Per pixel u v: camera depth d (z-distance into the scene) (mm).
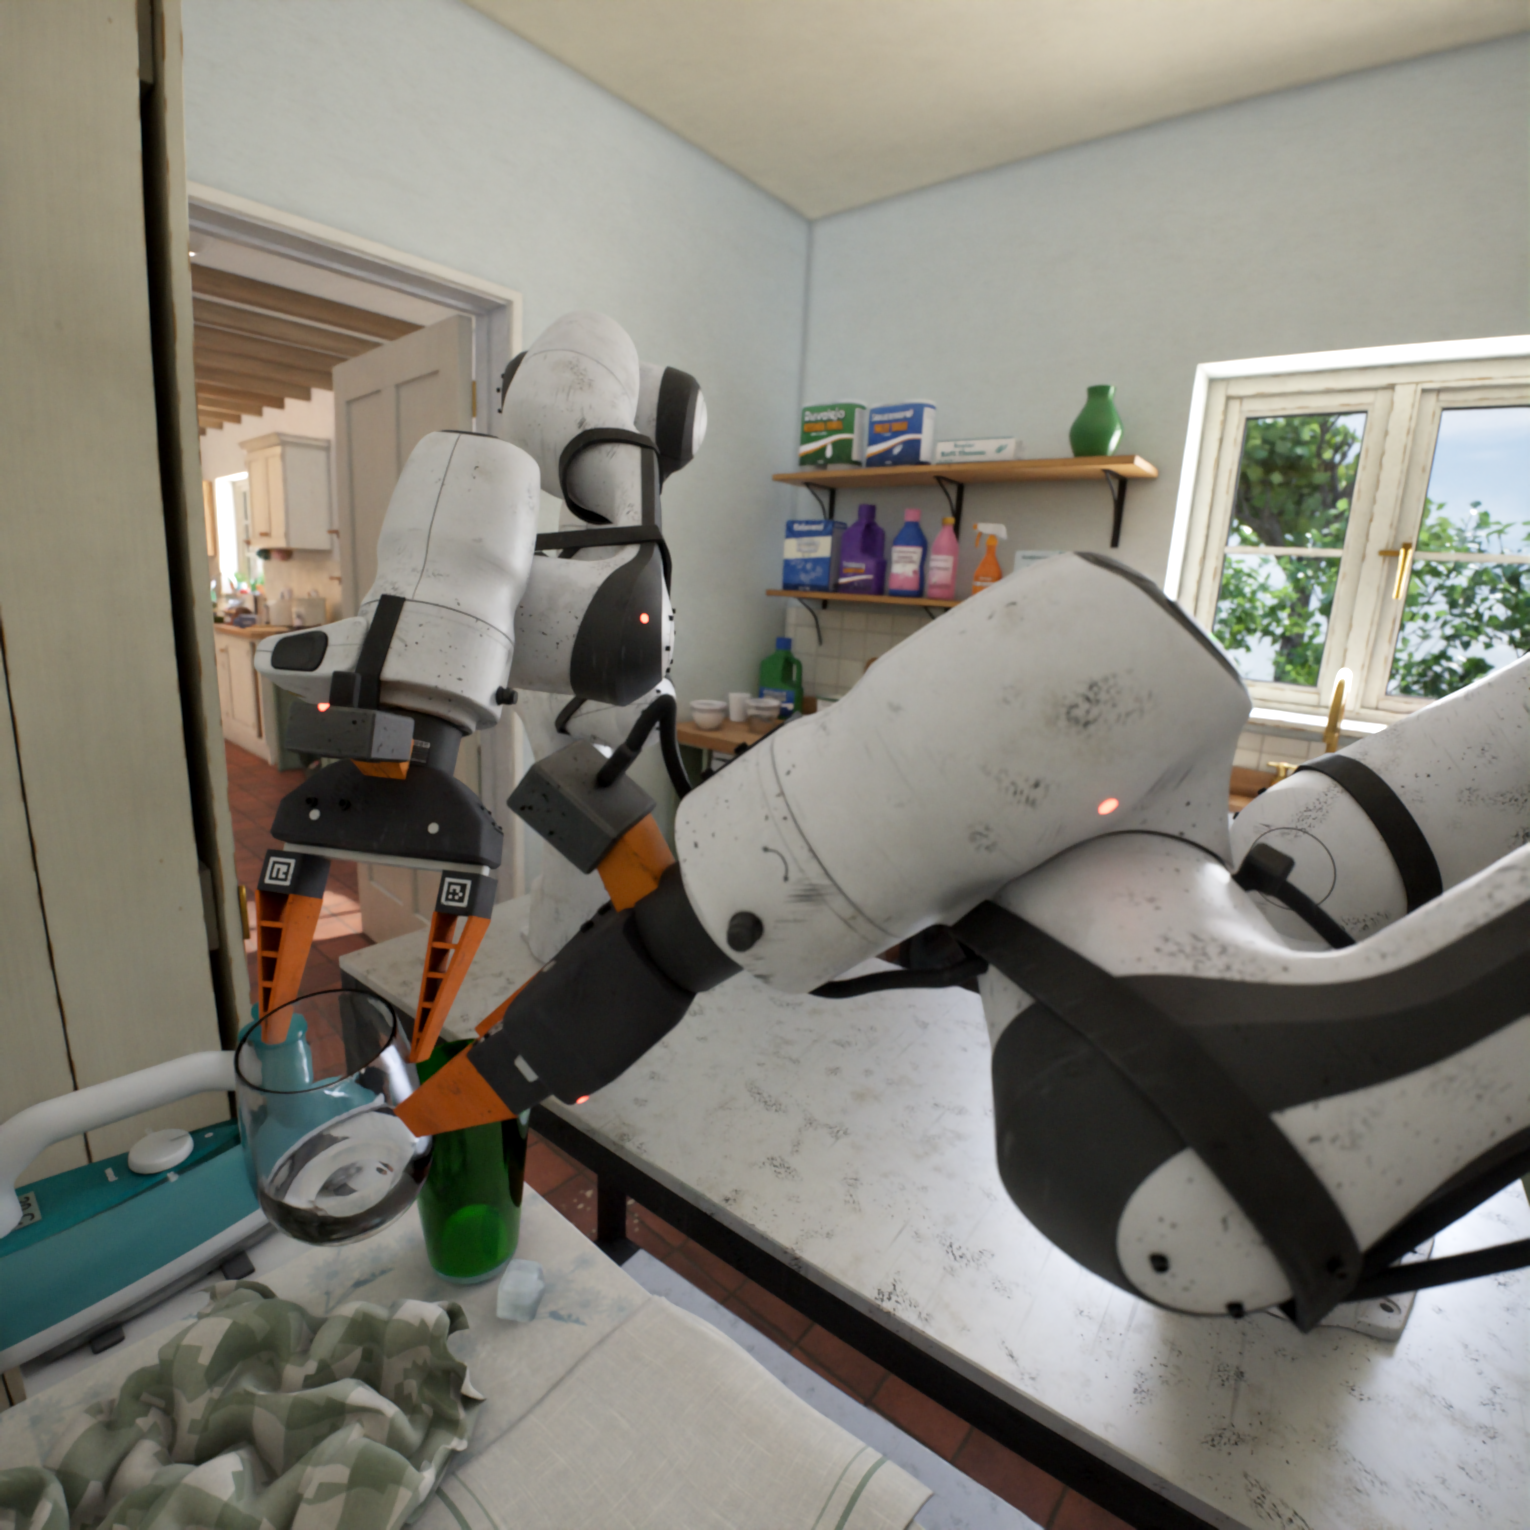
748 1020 866
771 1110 716
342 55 1478
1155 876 230
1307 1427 441
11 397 574
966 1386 487
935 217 2330
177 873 725
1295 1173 160
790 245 2555
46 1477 326
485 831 410
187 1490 338
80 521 622
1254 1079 166
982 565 2232
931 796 227
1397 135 1616
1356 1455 424
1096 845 251
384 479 2307
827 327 2628
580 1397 446
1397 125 1613
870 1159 659
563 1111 705
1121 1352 489
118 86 581
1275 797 457
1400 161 1621
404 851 400
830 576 2572
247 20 1348
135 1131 732
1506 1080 162
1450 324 1612
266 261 3130
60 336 589
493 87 1719
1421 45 1533
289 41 1406
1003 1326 506
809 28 1671
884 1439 1008
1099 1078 179
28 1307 442
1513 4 1386
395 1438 389
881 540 2448
